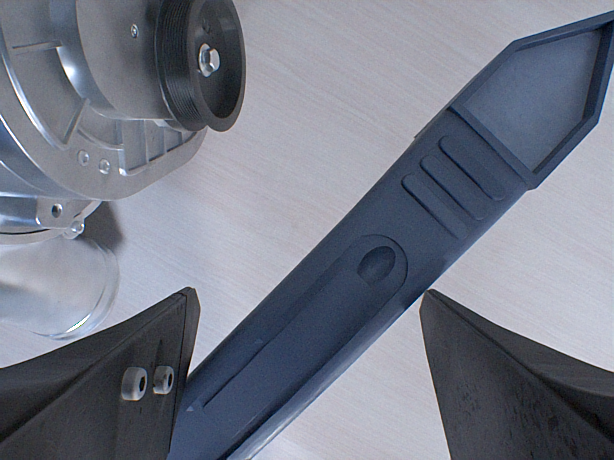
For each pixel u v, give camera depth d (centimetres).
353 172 27.9
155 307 12.0
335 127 27.6
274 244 28.6
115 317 29.4
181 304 12.9
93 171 17.4
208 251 28.7
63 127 15.8
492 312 28.9
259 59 27.2
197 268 28.9
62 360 8.4
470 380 10.7
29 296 21.9
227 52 23.7
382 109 27.4
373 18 26.8
